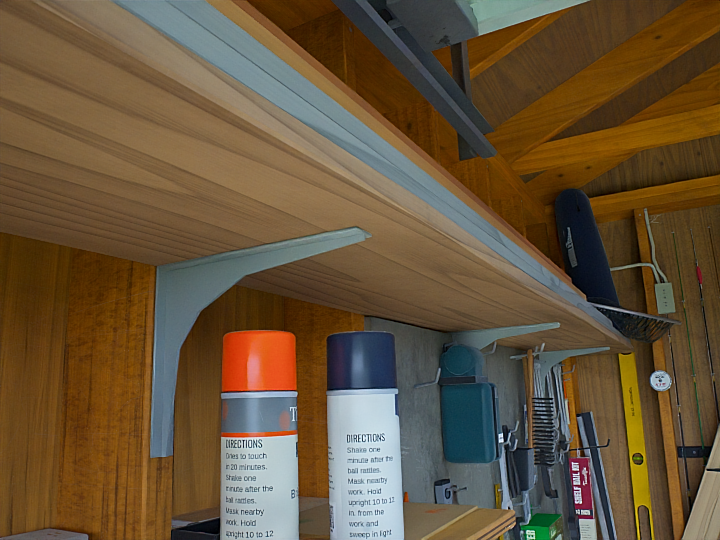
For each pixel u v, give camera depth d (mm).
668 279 2317
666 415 2117
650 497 2197
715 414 2155
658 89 2330
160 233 488
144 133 304
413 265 634
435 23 700
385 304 874
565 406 2186
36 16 206
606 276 2118
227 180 376
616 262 2428
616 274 2420
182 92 265
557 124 2012
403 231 508
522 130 2072
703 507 1975
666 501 2185
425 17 688
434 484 1097
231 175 368
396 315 991
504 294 822
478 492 1297
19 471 583
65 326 653
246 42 315
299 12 1077
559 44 1826
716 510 1953
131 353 590
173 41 254
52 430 621
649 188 2281
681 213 2333
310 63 436
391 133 527
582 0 707
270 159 346
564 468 2012
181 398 788
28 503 586
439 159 1400
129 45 232
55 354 637
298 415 960
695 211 2308
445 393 1160
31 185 368
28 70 240
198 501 787
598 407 2367
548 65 1905
